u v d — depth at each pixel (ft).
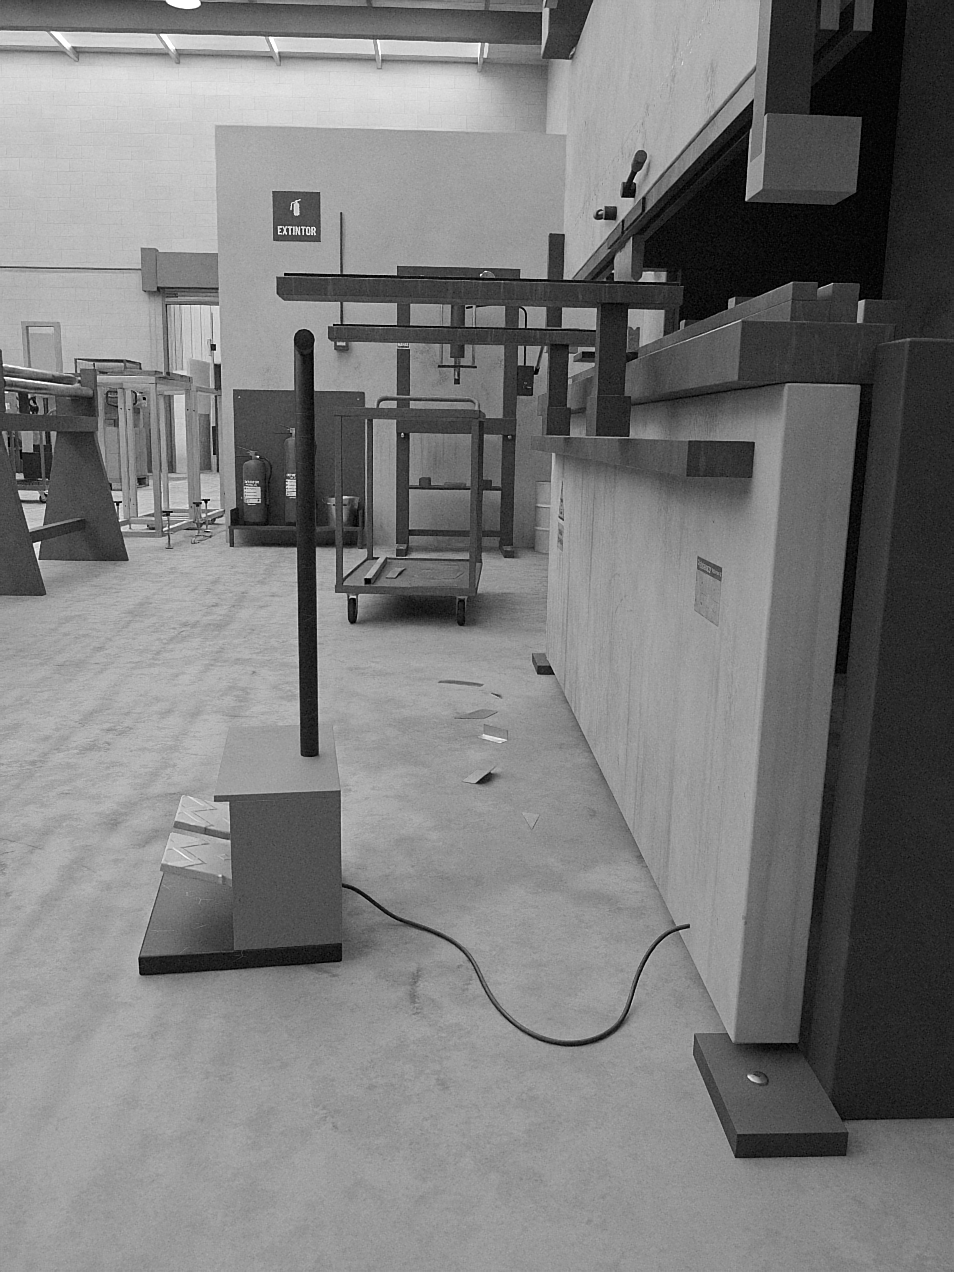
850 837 3.427
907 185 9.266
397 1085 3.756
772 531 3.397
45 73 51.028
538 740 8.060
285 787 4.474
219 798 4.367
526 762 7.513
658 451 4.066
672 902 4.756
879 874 3.400
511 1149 3.427
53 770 7.128
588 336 6.716
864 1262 2.965
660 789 5.041
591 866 5.715
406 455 20.176
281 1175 3.283
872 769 3.322
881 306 4.437
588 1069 3.873
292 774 4.646
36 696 9.073
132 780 6.961
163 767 7.242
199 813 5.136
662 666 5.030
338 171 20.252
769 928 3.679
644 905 5.249
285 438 21.248
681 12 4.876
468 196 20.439
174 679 9.790
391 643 11.654
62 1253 2.942
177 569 17.434
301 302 20.741
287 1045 3.988
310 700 4.841
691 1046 4.031
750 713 3.614
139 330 53.764
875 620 3.253
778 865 3.629
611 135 6.874
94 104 51.415
